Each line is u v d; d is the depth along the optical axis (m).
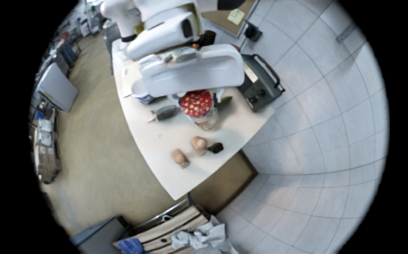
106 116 0.872
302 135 0.455
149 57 0.139
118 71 0.342
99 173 0.646
